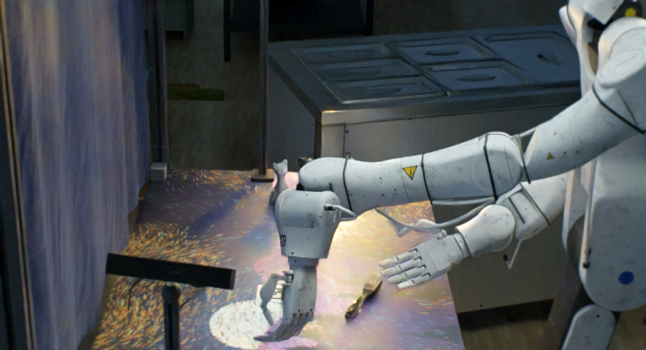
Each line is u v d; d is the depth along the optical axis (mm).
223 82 5744
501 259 3338
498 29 3758
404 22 6971
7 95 1259
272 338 1775
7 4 1437
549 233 3357
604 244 1964
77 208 1935
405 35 3651
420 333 2086
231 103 5444
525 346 3433
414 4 7409
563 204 2216
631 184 1926
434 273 2210
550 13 7301
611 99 1664
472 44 3565
